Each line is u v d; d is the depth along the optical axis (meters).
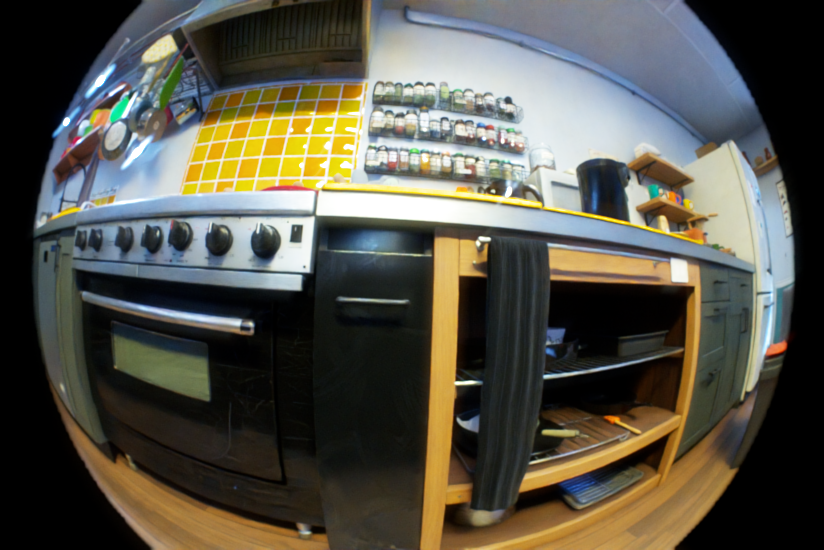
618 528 0.458
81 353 0.438
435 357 0.549
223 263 0.507
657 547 0.210
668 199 1.358
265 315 0.574
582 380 1.271
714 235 1.258
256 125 1.235
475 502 0.469
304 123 1.265
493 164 1.296
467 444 0.721
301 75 1.302
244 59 1.157
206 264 0.501
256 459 0.524
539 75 1.510
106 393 0.455
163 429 0.488
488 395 0.498
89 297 0.429
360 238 0.582
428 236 0.599
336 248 0.574
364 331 0.539
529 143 1.411
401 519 0.491
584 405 0.945
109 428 0.442
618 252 0.580
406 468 0.512
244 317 0.554
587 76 1.593
